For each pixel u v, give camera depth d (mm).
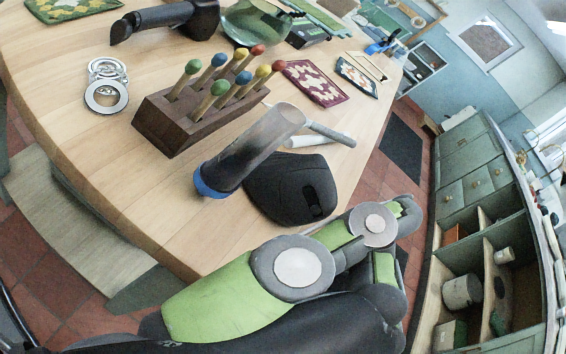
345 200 388
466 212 2093
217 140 317
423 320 1462
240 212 280
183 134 242
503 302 1396
